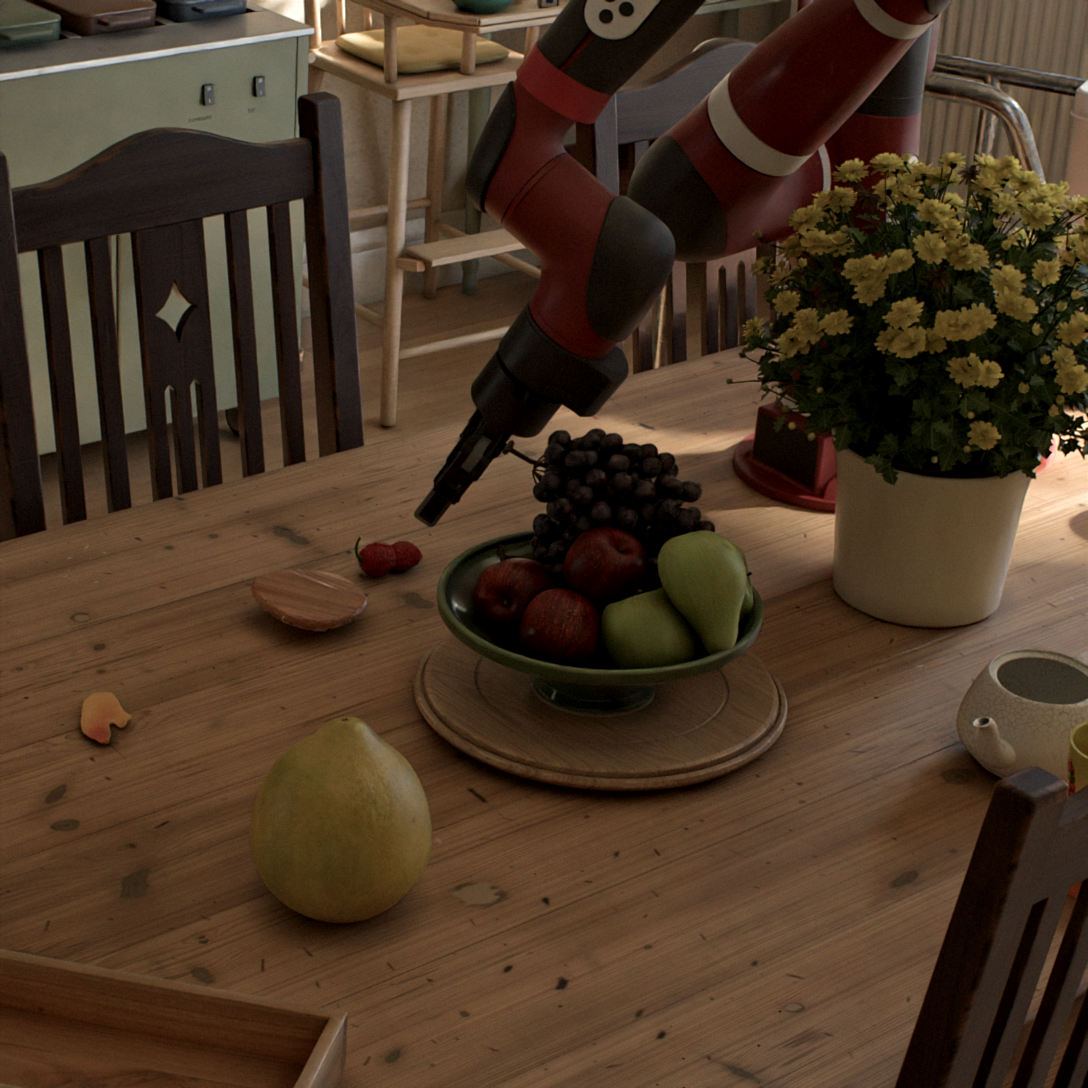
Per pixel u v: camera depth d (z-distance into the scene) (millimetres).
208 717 2273
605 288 2321
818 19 2390
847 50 2373
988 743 2205
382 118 5197
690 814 2181
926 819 2198
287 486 2702
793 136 2452
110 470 2678
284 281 2763
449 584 2288
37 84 4076
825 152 2647
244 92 4332
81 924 1985
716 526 2681
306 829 1951
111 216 2606
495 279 5496
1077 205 2484
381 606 2478
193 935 1981
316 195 2759
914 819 2197
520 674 2322
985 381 2269
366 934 1997
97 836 2094
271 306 4525
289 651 2388
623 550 2238
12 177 4108
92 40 4213
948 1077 1676
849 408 2370
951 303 2361
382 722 2284
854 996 1965
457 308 5332
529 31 4814
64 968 1844
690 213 2539
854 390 2430
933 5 2329
